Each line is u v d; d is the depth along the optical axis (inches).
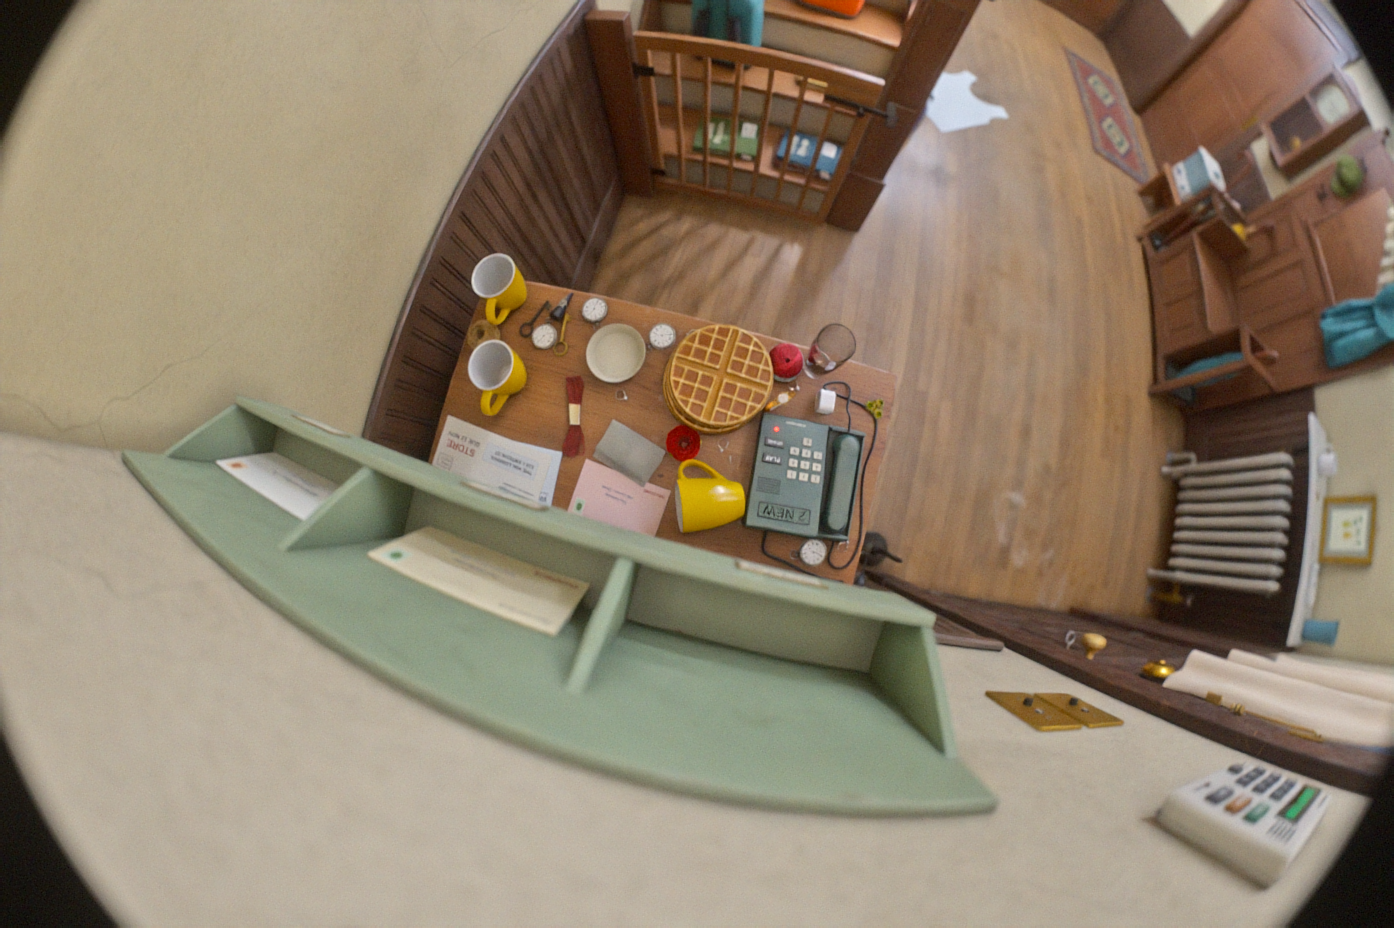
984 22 75.98
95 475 5.97
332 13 11.69
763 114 45.38
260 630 6.75
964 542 61.55
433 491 14.42
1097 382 64.46
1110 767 8.69
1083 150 71.00
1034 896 4.09
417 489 17.58
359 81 16.30
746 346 30.98
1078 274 66.89
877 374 33.78
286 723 4.82
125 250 6.96
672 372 30.79
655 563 14.18
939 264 66.54
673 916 4.22
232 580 7.73
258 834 2.42
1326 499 22.99
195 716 3.34
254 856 2.05
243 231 13.45
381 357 27.77
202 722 3.37
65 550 2.85
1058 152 70.52
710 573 14.14
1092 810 6.54
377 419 28.07
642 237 66.82
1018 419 63.66
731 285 65.87
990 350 64.92
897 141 45.69
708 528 30.32
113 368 7.77
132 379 8.98
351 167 19.02
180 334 11.40
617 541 14.31
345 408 25.18
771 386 30.74
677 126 50.79
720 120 59.62
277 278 16.76
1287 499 31.61
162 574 5.65
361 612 9.45
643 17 46.88
